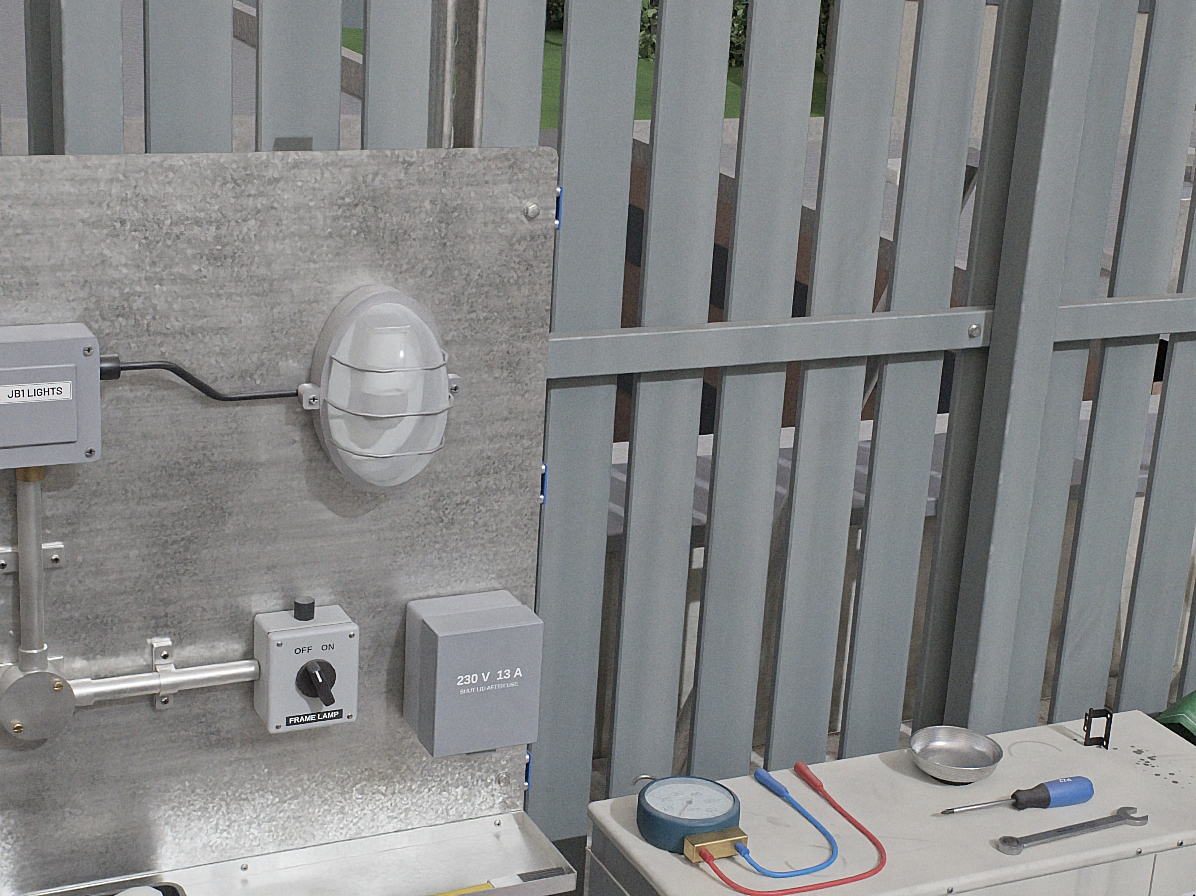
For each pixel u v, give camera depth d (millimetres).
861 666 2788
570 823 2657
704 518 3762
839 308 2590
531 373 1982
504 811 2128
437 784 2082
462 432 1970
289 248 1837
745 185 2475
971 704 2775
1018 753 2542
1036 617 2899
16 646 1842
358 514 1949
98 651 1877
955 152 2593
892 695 2828
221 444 1867
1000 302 2641
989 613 2736
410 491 1965
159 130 2148
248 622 1934
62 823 1915
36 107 2087
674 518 2580
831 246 2556
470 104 1947
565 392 2456
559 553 2522
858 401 2648
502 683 1969
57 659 1859
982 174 2627
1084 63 2524
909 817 2364
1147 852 2350
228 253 1814
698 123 2421
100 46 2006
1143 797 2449
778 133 2473
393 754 2048
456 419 1962
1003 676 2782
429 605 1989
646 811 2257
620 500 3828
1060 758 2536
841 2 2457
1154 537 2949
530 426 2000
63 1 1979
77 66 2003
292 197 1823
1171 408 2886
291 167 1814
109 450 1823
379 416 1813
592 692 2608
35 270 1745
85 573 1849
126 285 1783
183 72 2140
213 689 1940
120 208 1760
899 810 2378
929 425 2710
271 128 2199
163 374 1822
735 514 2619
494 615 1975
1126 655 3003
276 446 1890
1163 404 2885
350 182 1842
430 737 1964
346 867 2039
